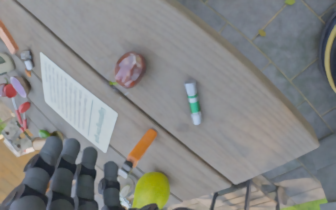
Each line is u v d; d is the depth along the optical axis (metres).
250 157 0.206
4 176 2.483
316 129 0.831
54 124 0.422
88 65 0.246
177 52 0.173
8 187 2.432
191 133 0.225
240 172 0.228
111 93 0.249
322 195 1.043
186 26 0.154
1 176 2.461
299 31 0.640
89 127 0.330
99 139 0.339
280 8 0.628
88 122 0.321
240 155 0.211
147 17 0.164
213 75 0.170
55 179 0.088
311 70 0.700
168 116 0.226
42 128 0.496
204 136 0.219
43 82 0.324
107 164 0.135
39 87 0.351
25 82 0.354
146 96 0.223
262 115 0.170
